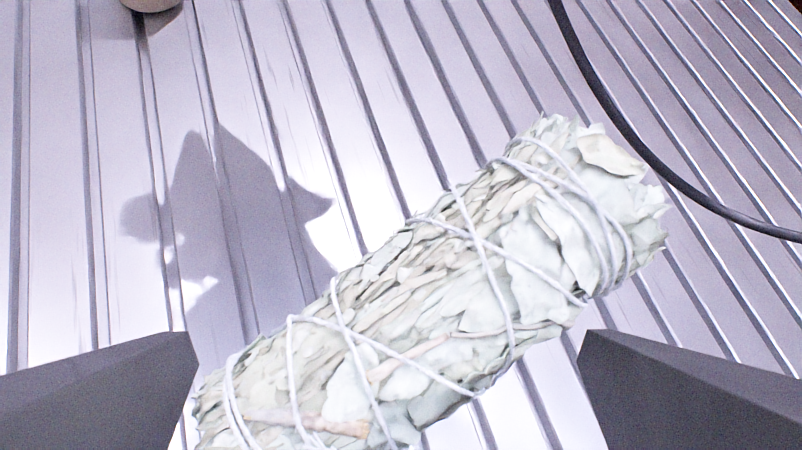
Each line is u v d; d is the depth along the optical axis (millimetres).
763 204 498
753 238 473
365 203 406
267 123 442
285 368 98
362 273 103
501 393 351
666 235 102
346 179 414
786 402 60
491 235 100
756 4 692
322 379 95
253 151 410
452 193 113
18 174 368
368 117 469
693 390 72
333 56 482
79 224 351
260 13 491
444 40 526
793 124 581
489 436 339
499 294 95
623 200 97
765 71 615
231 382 100
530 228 98
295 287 359
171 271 360
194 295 342
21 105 400
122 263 343
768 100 587
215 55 453
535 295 97
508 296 96
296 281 362
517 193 98
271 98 441
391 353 93
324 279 367
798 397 62
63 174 367
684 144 519
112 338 319
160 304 335
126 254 347
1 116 380
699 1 667
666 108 543
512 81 515
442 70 505
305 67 477
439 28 534
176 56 443
